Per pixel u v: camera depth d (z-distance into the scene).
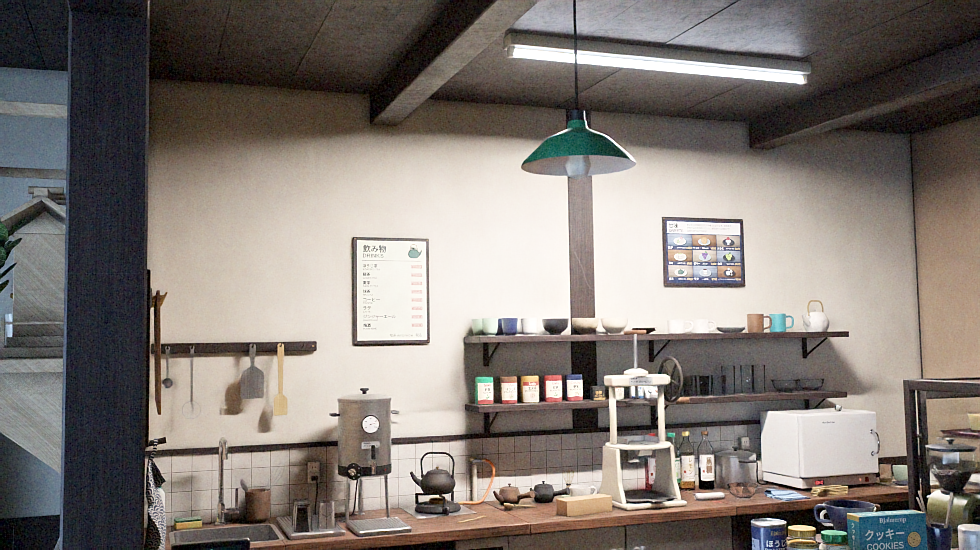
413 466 4.031
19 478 3.537
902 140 5.067
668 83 3.992
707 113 4.538
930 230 4.951
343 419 3.723
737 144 4.715
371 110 4.058
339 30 3.251
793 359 4.732
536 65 3.700
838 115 4.127
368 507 3.954
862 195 4.951
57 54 3.483
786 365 4.715
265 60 3.589
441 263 4.151
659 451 4.105
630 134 4.516
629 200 4.488
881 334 4.926
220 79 3.837
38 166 3.637
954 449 2.403
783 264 4.754
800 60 3.692
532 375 4.256
